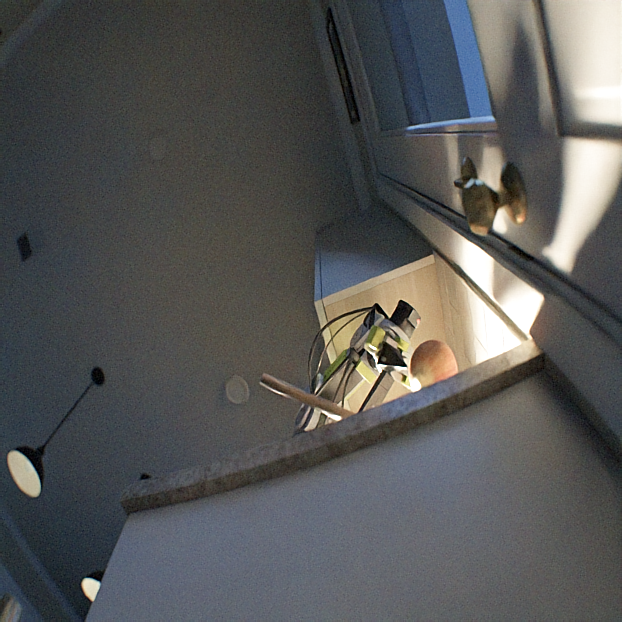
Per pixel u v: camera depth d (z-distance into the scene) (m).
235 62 1.866
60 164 2.007
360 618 0.273
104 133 1.963
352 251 1.141
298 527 0.381
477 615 0.233
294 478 0.446
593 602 0.189
